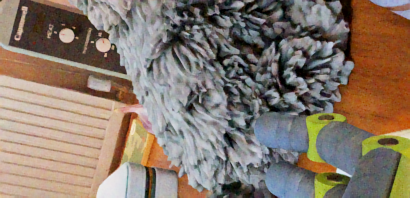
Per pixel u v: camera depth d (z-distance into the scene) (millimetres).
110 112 2228
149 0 402
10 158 2130
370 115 392
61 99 2163
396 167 187
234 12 410
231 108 407
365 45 412
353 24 429
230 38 410
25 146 2141
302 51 411
